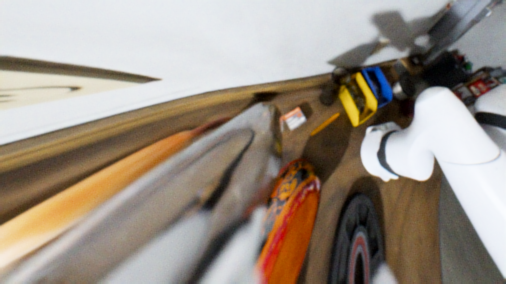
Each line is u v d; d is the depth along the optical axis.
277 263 0.140
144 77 0.165
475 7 0.430
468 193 0.125
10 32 0.111
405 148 0.216
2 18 0.105
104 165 0.197
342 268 0.194
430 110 0.191
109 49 0.131
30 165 0.194
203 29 0.147
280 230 0.146
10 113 0.154
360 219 0.225
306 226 0.165
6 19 0.106
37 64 0.127
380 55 0.582
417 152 0.195
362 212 0.232
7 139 0.175
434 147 0.165
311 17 0.233
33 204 0.182
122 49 0.134
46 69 0.130
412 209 0.277
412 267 0.233
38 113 0.162
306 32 0.257
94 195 0.139
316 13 0.232
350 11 0.269
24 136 0.178
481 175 0.120
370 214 0.235
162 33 0.132
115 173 0.146
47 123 0.174
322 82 0.466
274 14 0.191
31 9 0.104
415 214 0.274
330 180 0.256
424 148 0.187
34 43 0.117
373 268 0.206
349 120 0.410
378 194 0.269
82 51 0.128
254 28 0.190
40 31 0.113
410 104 0.531
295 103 0.376
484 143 0.133
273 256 0.139
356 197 0.239
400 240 0.241
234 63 0.221
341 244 0.203
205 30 0.149
